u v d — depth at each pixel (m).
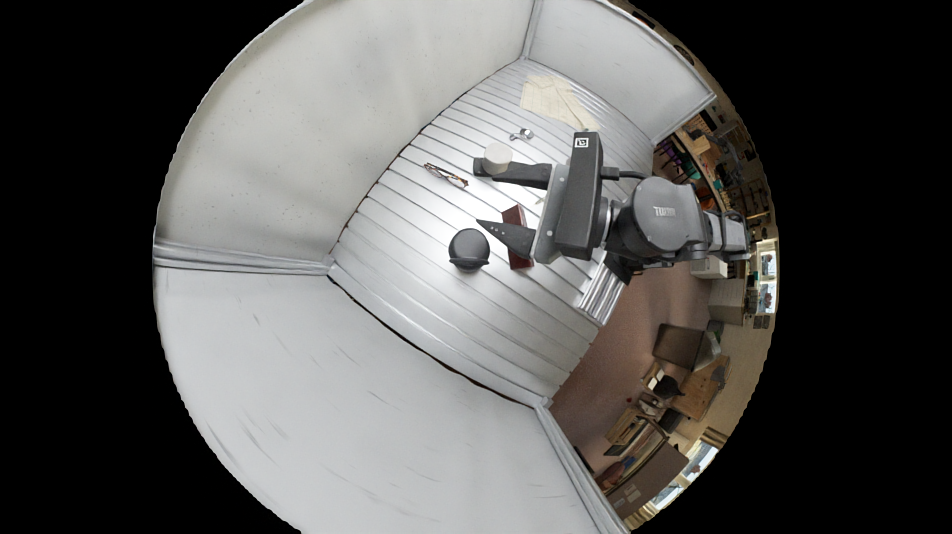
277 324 0.217
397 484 0.114
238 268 0.195
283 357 0.177
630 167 0.550
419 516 0.076
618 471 0.928
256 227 0.230
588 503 0.100
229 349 0.096
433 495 0.117
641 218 0.099
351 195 0.482
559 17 0.226
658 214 0.091
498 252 0.531
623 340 1.224
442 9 0.150
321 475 0.070
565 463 0.242
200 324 0.063
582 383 1.209
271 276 0.294
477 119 0.553
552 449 0.306
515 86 0.566
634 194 0.101
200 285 0.089
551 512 0.100
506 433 0.328
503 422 0.371
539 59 0.557
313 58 0.105
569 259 0.530
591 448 1.160
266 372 0.131
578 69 0.495
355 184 0.468
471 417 0.341
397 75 0.291
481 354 0.517
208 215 0.100
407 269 0.529
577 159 0.137
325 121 0.245
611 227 0.157
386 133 0.435
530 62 0.580
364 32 0.123
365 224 0.535
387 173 0.543
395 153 0.535
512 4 0.185
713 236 0.091
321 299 0.397
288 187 0.267
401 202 0.538
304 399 0.150
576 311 0.535
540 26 0.334
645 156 0.555
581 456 0.986
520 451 0.276
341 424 0.159
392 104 0.363
